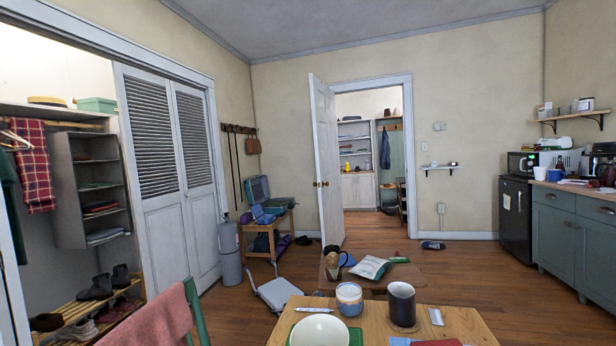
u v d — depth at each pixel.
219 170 2.440
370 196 4.438
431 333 0.639
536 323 1.536
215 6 2.033
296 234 3.377
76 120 1.855
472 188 2.810
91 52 1.399
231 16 2.193
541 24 2.499
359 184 4.461
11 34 1.584
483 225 2.827
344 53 2.981
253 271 2.512
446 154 2.836
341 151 4.557
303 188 3.297
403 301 0.646
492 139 2.711
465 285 1.985
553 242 1.865
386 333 0.650
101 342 0.508
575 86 2.173
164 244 1.793
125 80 1.575
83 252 1.898
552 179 1.896
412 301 0.651
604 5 1.888
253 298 2.037
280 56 3.136
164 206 1.808
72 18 1.263
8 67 1.561
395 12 2.346
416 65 2.809
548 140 2.184
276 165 3.354
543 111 2.394
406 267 1.131
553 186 1.793
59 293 1.742
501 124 2.675
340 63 3.005
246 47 2.836
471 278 2.078
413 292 0.681
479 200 2.807
